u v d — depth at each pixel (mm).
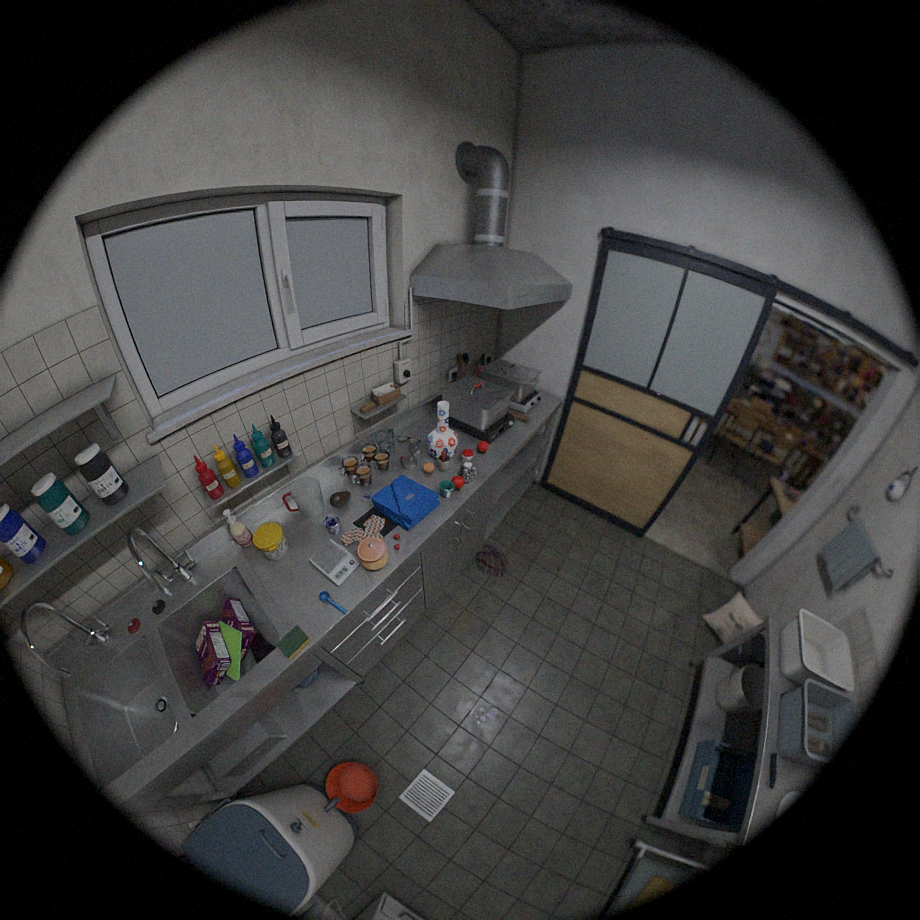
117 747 366
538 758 1029
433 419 1813
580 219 1374
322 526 1132
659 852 449
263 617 1017
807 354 3403
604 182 1157
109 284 435
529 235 1620
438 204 1157
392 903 406
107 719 417
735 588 1701
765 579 1467
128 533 553
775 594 1277
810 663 617
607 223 1296
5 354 212
